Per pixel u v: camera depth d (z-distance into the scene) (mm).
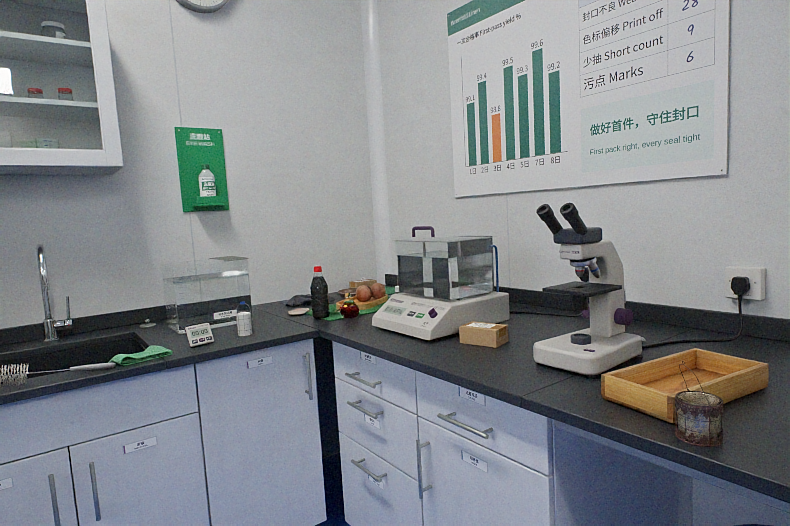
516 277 2051
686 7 1426
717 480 810
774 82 1290
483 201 2153
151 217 2087
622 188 1648
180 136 2128
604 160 1675
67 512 1384
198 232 2202
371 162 2713
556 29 1767
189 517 1579
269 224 2392
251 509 1699
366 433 1669
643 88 1546
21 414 1311
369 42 2658
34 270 1863
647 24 1517
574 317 1733
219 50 2214
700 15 1399
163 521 1534
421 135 2436
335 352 1785
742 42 1337
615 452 1216
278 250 2426
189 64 2144
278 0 2361
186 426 1559
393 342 1537
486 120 2074
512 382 1130
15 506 1314
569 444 1101
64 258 1916
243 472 1676
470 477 1268
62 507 1376
